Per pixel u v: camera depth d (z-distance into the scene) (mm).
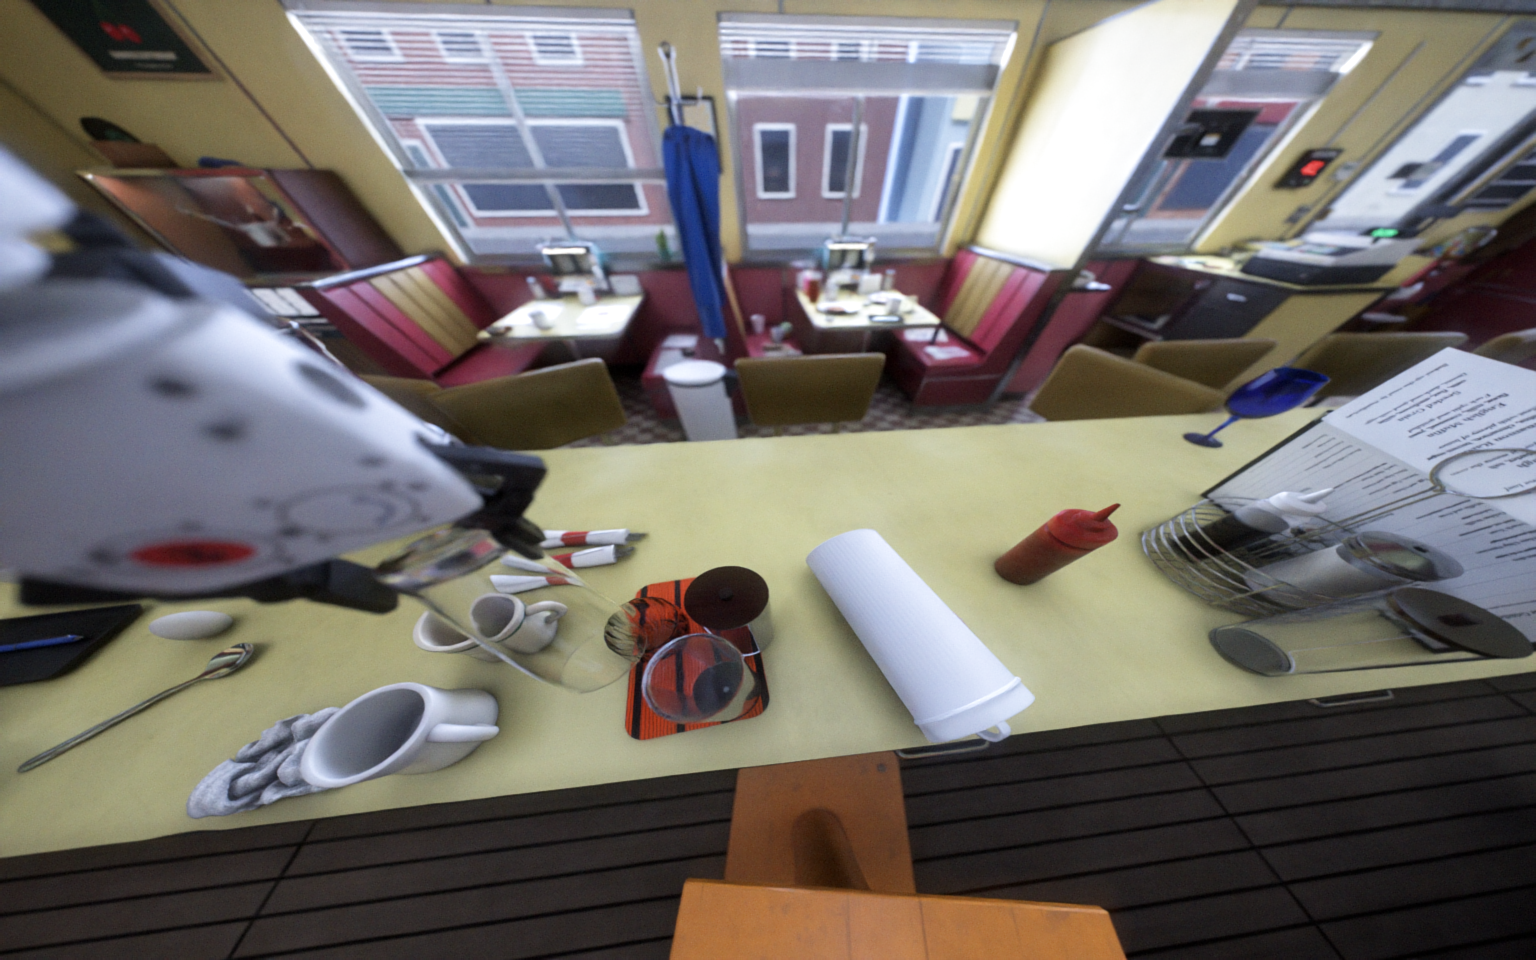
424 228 2061
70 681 400
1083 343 3165
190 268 126
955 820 932
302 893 832
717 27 1564
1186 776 991
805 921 274
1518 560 351
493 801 954
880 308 2144
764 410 1115
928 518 589
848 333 2896
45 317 77
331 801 323
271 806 320
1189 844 890
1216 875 850
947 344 2406
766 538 557
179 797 325
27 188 68
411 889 836
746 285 2501
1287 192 2328
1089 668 409
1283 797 957
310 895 829
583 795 963
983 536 559
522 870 859
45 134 1587
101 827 310
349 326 1627
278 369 97
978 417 2475
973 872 855
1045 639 434
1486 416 321
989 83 1795
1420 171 2336
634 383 2897
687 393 1767
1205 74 1193
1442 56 1857
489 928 792
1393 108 2017
